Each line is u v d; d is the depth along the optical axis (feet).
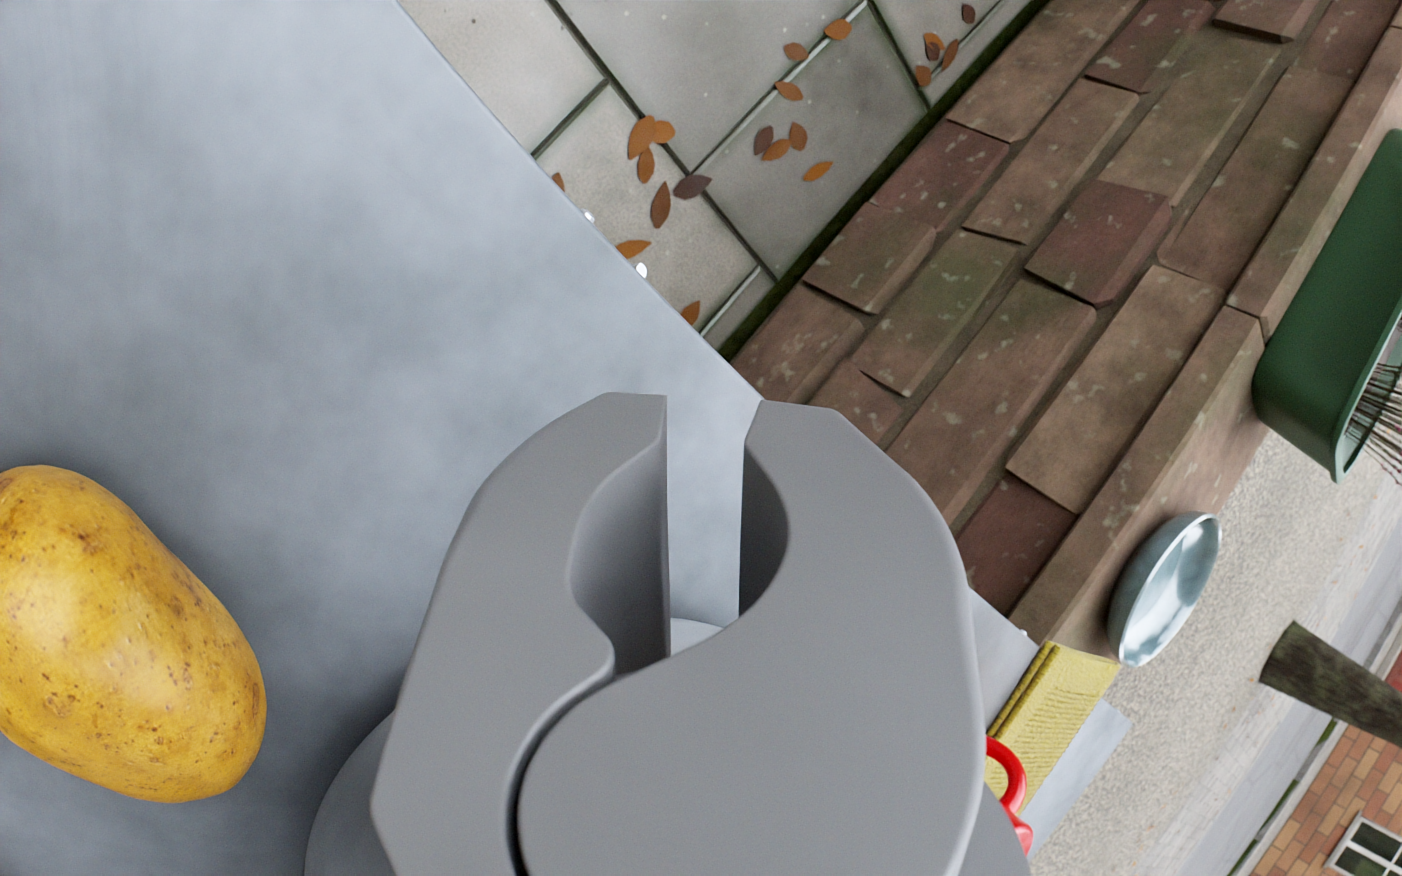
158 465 0.540
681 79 3.882
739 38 4.038
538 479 0.384
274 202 0.584
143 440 0.526
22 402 0.428
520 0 3.201
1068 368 3.820
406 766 0.219
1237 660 15.046
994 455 3.667
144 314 0.512
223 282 0.564
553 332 0.826
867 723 0.289
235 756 0.475
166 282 0.523
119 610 0.391
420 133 0.669
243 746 0.486
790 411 0.533
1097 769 2.487
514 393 0.809
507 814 0.220
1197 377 3.405
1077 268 4.068
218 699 0.465
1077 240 4.168
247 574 0.621
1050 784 2.236
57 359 0.452
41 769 0.429
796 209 4.618
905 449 3.838
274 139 0.571
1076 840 12.166
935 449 3.780
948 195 4.732
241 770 0.486
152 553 0.458
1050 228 4.354
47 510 0.371
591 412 0.479
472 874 0.193
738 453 1.056
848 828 0.245
